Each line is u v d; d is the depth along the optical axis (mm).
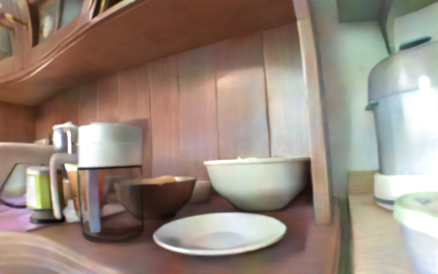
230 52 690
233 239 272
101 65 819
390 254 180
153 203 380
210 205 519
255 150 638
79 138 295
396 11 442
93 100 943
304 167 414
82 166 289
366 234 253
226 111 683
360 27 573
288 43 619
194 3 522
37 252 253
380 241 216
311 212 406
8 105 1078
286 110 610
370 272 157
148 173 792
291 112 604
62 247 239
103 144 289
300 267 199
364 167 558
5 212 420
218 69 704
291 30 617
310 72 342
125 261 226
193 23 605
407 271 158
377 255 183
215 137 693
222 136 683
